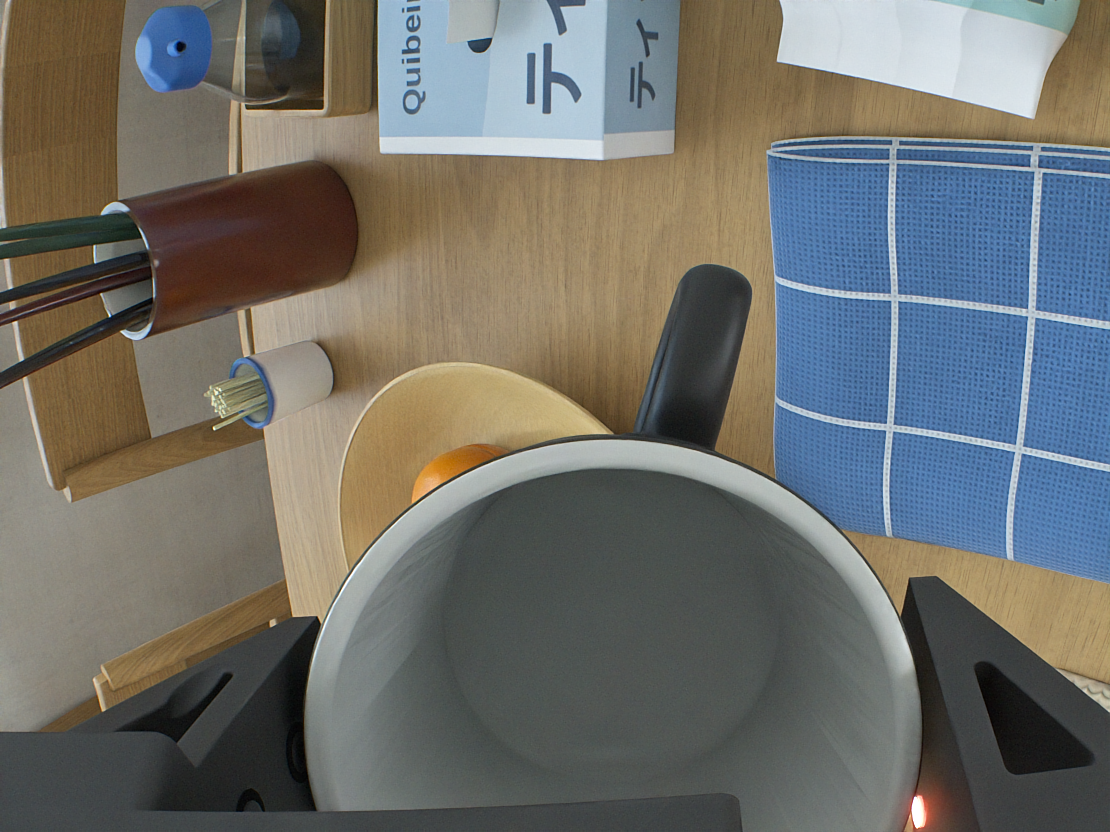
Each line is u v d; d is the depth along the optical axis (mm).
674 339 124
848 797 140
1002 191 289
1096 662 357
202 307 378
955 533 354
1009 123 289
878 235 315
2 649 1202
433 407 441
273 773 106
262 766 103
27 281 513
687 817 78
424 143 340
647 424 130
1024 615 363
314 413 513
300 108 396
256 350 517
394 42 326
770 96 321
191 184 370
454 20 294
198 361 1419
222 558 1598
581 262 388
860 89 306
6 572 1181
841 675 153
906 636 122
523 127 318
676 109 339
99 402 599
